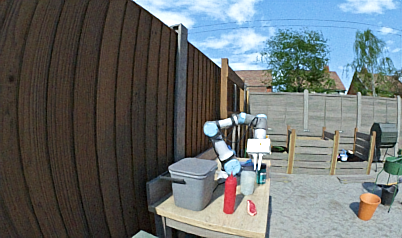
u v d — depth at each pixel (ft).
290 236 4.525
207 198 2.563
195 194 2.355
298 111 13.674
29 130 1.125
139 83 2.680
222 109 6.148
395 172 4.133
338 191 7.073
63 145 1.507
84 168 1.747
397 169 4.062
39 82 1.217
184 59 3.860
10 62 0.871
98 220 1.844
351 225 4.144
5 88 0.858
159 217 2.521
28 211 0.976
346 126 11.999
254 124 3.064
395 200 4.302
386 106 10.178
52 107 1.371
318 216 5.349
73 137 1.631
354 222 4.243
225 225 2.034
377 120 10.678
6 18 0.685
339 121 12.251
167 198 2.753
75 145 1.639
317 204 6.278
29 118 1.127
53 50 1.299
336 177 8.953
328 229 4.384
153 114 3.079
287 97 13.994
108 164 2.119
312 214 5.585
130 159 2.547
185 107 4.255
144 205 2.802
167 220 2.512
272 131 13.946
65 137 1.538
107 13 1.885
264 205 2.515
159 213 2.395
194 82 4.626
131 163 2.569
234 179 2.335
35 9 0.977
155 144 3.167
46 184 1.258
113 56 2.139
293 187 8.437
